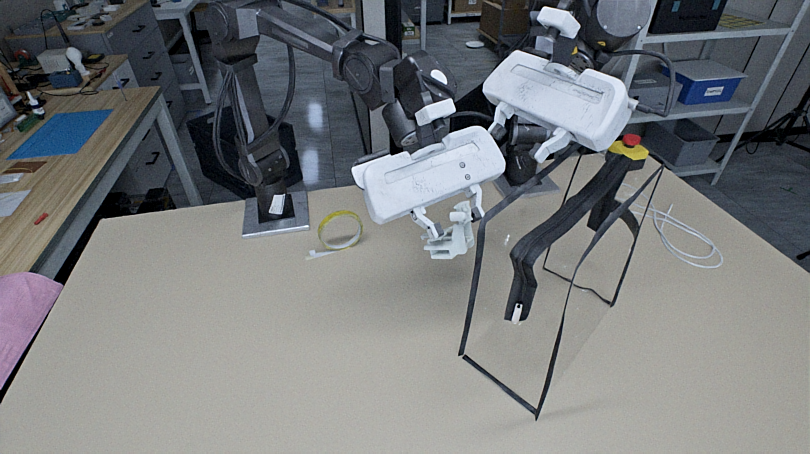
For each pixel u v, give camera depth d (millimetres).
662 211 953
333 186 2606
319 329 710
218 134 740
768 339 682
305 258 845
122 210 2003
